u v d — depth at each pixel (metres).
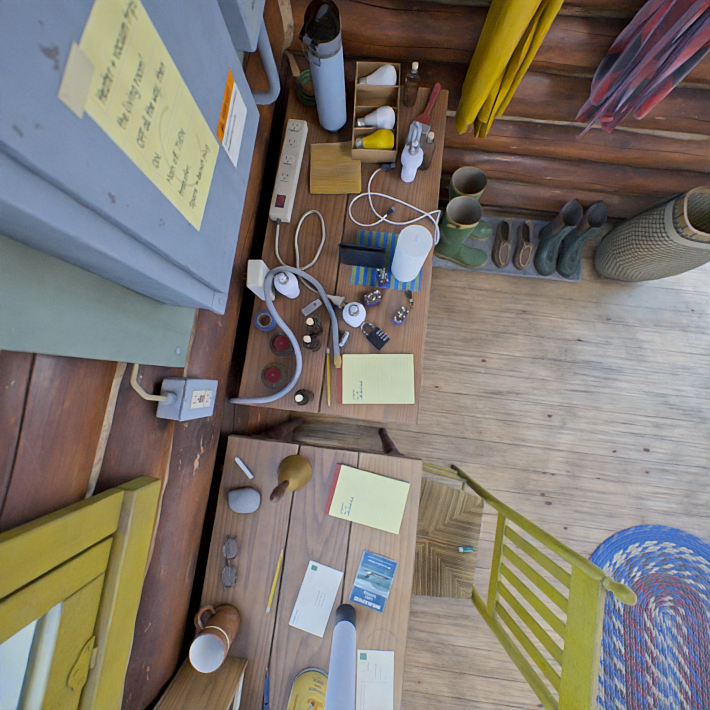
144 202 0.271
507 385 1.537
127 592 0.432
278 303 0.784
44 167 0.188
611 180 1.315
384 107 0.780
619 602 1.397
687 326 1.559
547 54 0.875
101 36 0.214
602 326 1.566
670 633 1.377
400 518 0.744
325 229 0.808
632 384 1.527
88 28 0.205
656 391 1.521
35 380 0.333
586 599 0.651
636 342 1.553
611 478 1.473
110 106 0.227
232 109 0.399
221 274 0.422
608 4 0.763
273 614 0.729
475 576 1.428
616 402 1.517
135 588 0.448
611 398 1.520
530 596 0.806
